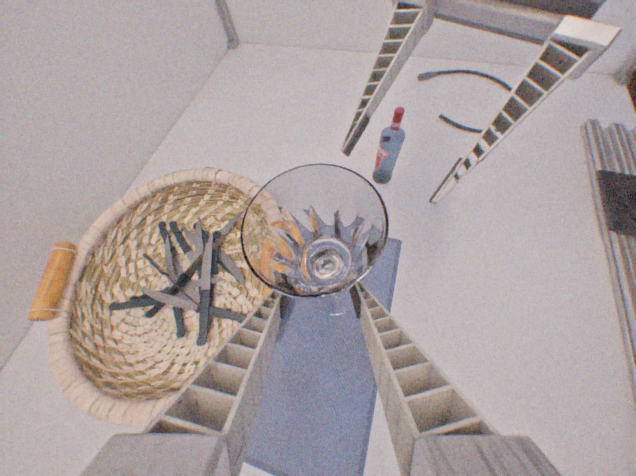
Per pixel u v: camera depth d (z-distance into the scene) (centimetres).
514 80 54.8
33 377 36.3
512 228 40.0
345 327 35.4
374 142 50.4
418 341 34.1
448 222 41.4
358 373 32.8
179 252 41.3
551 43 12.1
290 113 56.3
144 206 41.9
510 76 55.5
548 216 40.3
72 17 35.8
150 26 47.2
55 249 33.7
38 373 36.5
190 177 39.9
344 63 62.7
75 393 27.2
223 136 54.9
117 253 41.2
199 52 60.3
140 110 49.4
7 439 33.0
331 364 33.5
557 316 33.9
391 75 16.5
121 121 46.3
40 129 35.4
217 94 61.6
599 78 53.0
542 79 13.0
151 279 39.6
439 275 37.7
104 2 39.2
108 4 39.8
